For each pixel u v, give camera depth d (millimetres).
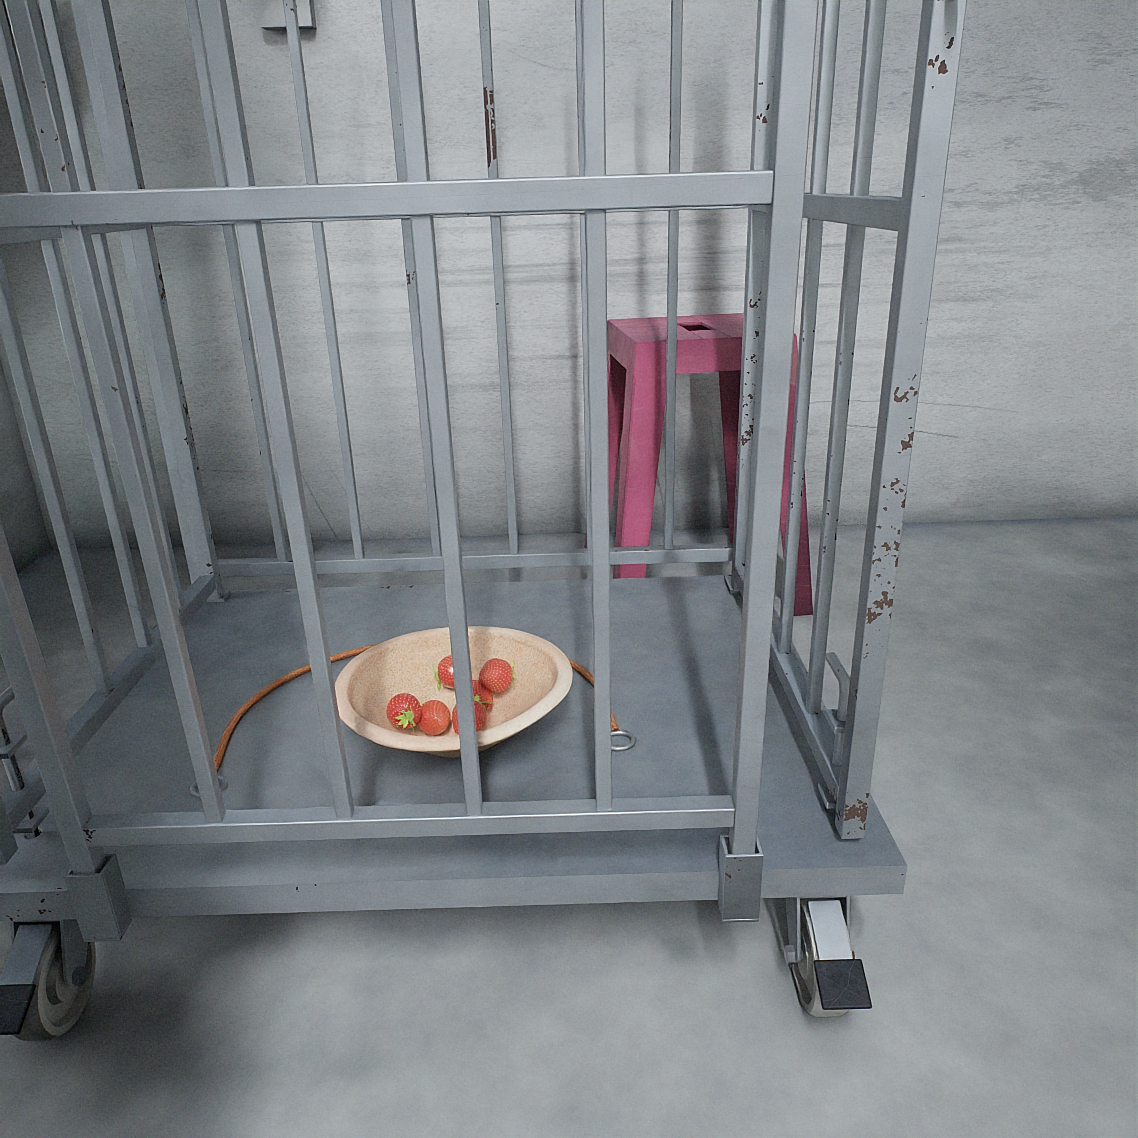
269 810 710
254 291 534
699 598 1229
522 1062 766
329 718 660
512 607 1220
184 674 643
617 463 1855
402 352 1763
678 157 1070
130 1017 819
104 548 1910
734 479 1762
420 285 534
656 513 1898
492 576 1715
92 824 701
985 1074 743
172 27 1546
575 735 934
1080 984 822
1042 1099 722
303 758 910
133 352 1757
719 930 894
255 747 931
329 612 1222
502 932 899
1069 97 1603
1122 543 1774
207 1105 738
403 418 1813
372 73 1576
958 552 1757
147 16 1539
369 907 757
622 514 1439
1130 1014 792
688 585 1269
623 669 1057
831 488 779
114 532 981
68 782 680
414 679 977
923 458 1858
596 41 483
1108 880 941
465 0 1535
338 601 1254
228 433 1822
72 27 1545
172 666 640
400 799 845
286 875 756
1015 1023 787
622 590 1260
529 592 1263
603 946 879
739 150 1630
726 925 899
